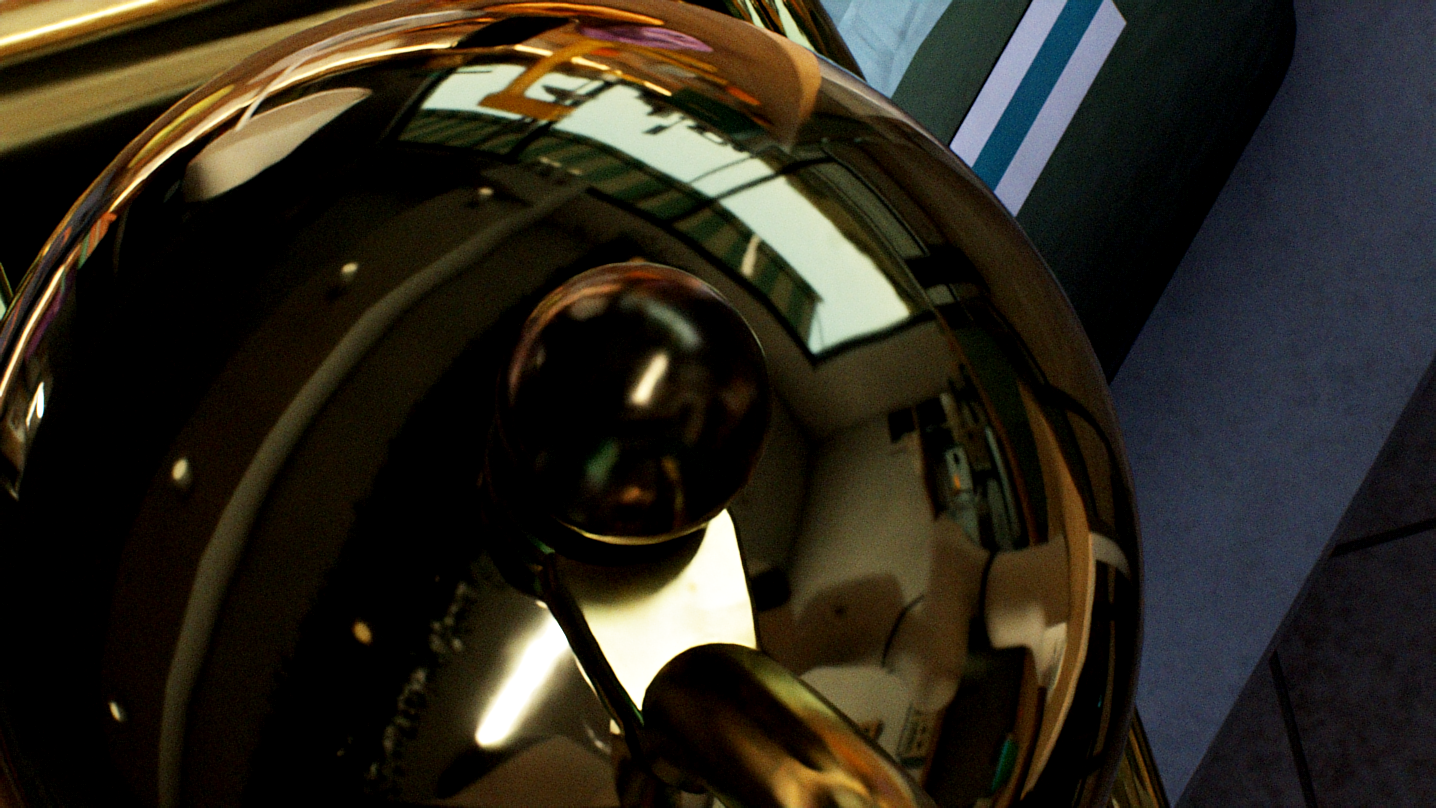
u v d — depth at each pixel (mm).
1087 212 968
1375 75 1115
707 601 84
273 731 85
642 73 92
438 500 86
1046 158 893
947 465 89
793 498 87
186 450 86
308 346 87
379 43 92
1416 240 1105
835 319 89
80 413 88
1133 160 985
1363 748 1197
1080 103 898
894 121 95
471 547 85
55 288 91
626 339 79
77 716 86
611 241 88
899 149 94
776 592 86
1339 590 1206
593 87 91
